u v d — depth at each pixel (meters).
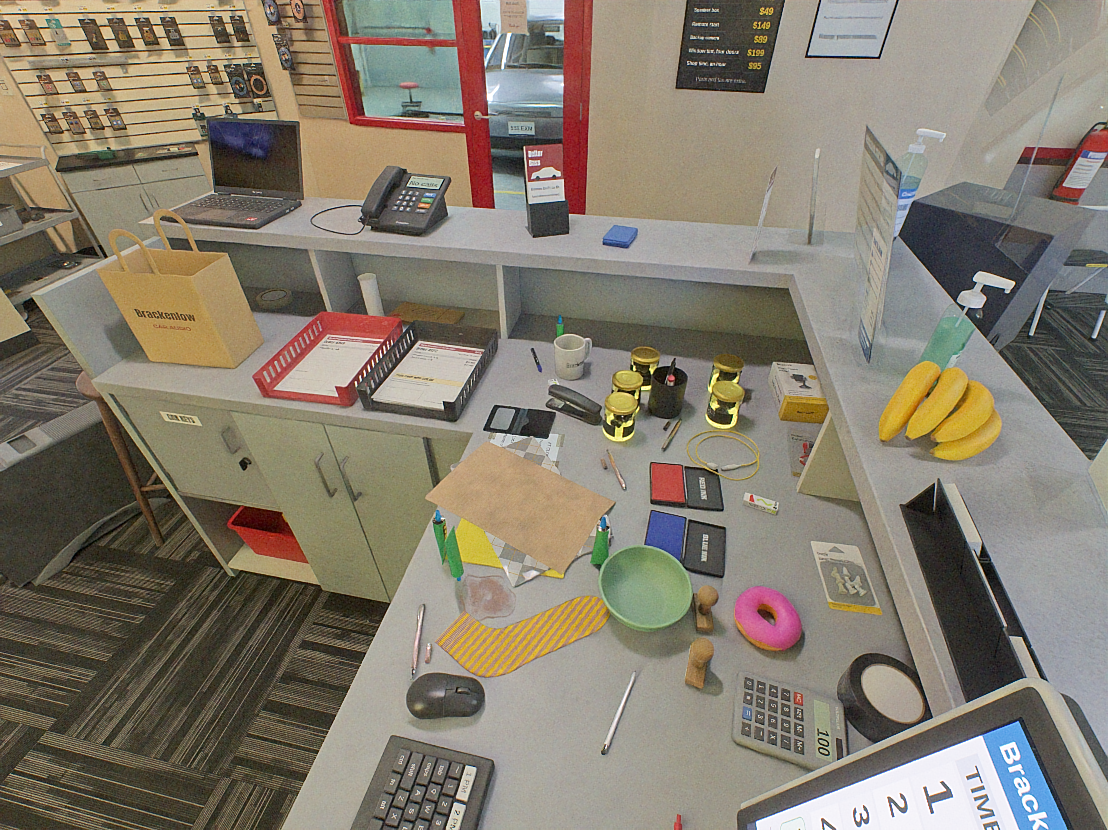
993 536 0.642
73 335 1.324
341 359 1.446
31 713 1.622
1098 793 0.223
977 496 0.693
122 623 1.851
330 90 4.344
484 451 1.161
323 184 4.944
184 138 4.246
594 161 4.042
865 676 0.738
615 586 0.892
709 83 3.494
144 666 1.734
